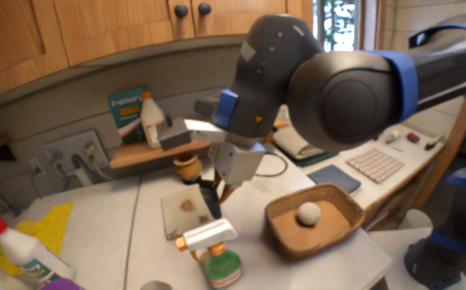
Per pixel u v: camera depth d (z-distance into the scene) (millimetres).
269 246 417
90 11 291
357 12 940
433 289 287
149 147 627
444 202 1205
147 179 734
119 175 835
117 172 824
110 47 342
